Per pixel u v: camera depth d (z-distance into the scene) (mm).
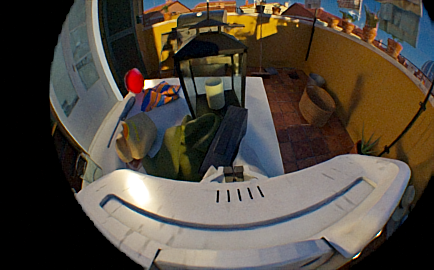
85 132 495
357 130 988
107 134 217
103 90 975
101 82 910
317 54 1827
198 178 194
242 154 163
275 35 1970
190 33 1302
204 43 204
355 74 1040
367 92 869
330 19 1343
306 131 1189
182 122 312
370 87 823
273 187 55
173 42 1816
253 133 308
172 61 2149
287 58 2272
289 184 55
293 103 1546
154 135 247
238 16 1729
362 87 942
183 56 188
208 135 237
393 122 502
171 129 230
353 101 1092
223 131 204
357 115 1015
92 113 701
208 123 279
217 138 194
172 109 356
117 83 1177
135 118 255
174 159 188
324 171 59
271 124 334
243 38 1994
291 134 1161
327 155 943
